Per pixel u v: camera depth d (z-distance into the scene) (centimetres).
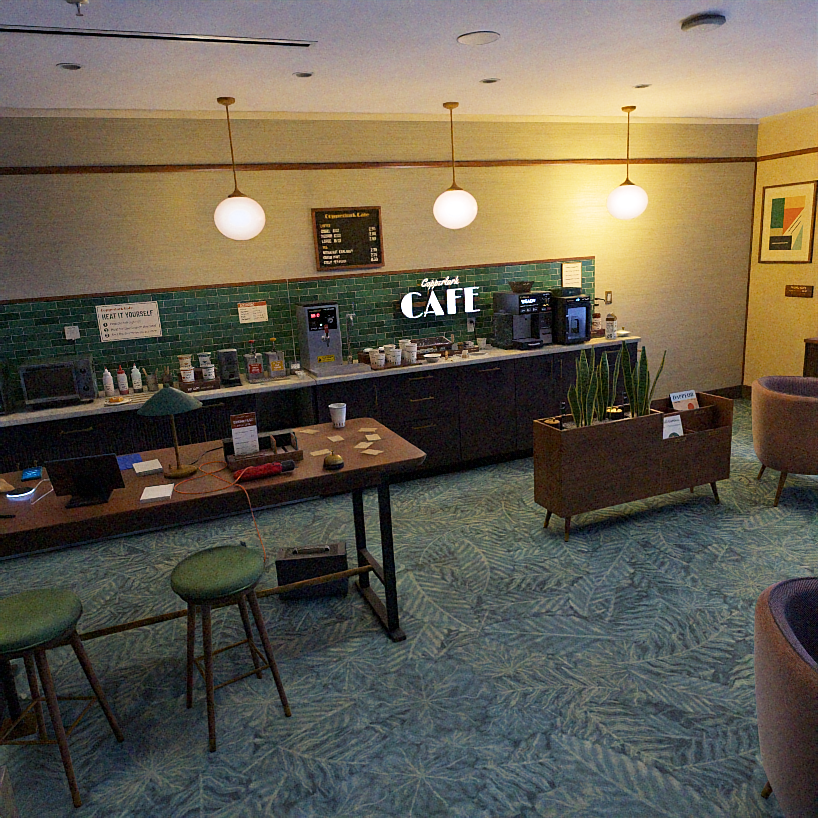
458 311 559.0
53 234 438.1
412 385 492.4
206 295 480.8
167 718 264.9
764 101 547.9
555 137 561.0
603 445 389.5
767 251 648.5
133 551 420.3
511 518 434.9
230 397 444.0
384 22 298.7
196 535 438.7
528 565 371.0
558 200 574.3
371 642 307.6
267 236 489.4
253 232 437.5
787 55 401.9
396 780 227.1
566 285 592.3
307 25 296.4
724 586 336.8
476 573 365.6
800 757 160.4
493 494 478.0
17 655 212.5
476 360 503.4
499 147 543.8
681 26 327.9
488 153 541.3
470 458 524.2
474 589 348.9
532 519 431.4
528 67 392.6
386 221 520.9
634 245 613.7
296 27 298.1
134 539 438.4
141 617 341.5
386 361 500.6
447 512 451.0
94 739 255.7
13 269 433.6
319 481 266.7
